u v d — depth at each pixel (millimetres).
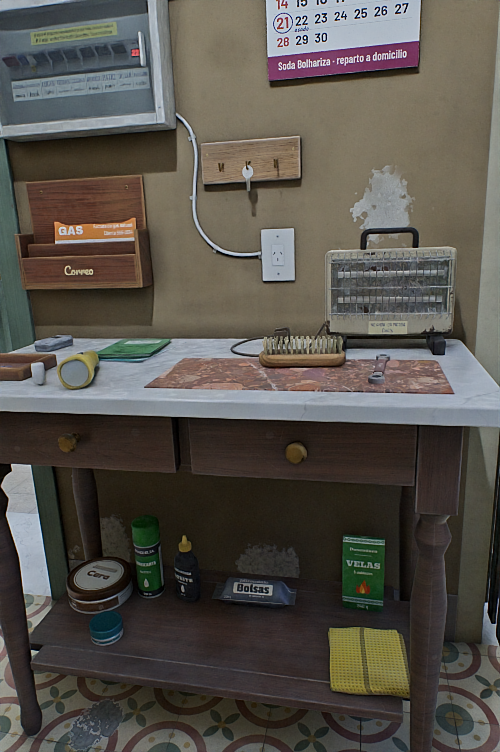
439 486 820
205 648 1134
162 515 1472
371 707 978
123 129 1176
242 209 1213
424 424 758
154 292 1308
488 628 1432
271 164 1160
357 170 1143
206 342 1248
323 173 1159
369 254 1046
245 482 1393
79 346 1261
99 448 928
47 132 1178
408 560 1234
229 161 1176
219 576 1370
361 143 1128
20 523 2062
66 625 1218
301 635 1159
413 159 1116
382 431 817
